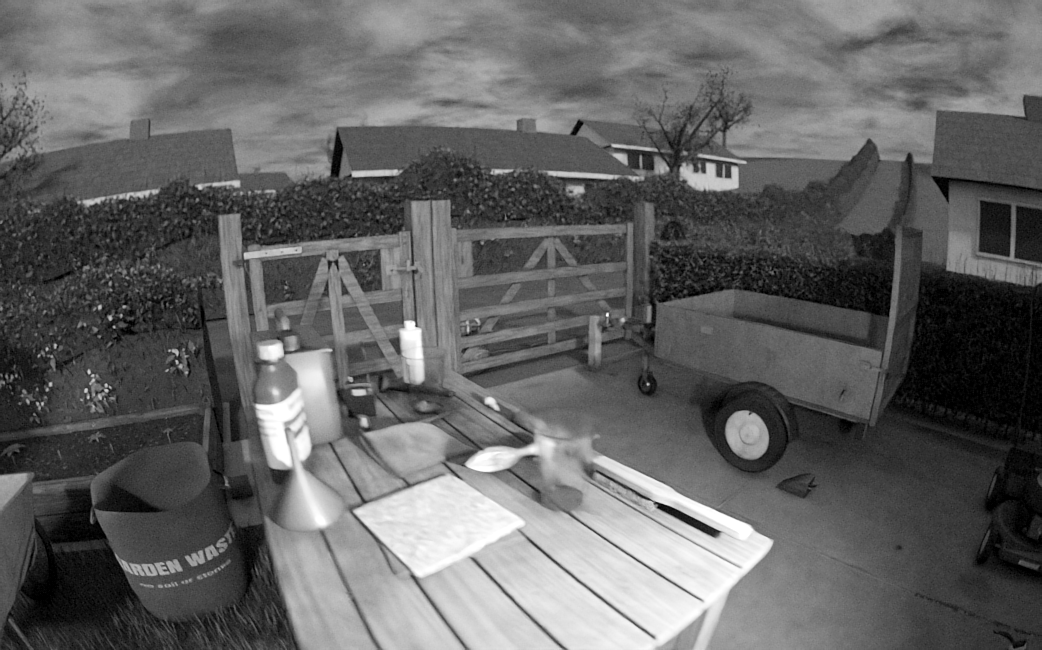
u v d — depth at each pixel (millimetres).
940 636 684
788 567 1261
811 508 1563
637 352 3918
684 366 2324
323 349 814
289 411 678
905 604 888
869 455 1855
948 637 660
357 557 526
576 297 3678
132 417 1861
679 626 404
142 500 1244
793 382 1787
